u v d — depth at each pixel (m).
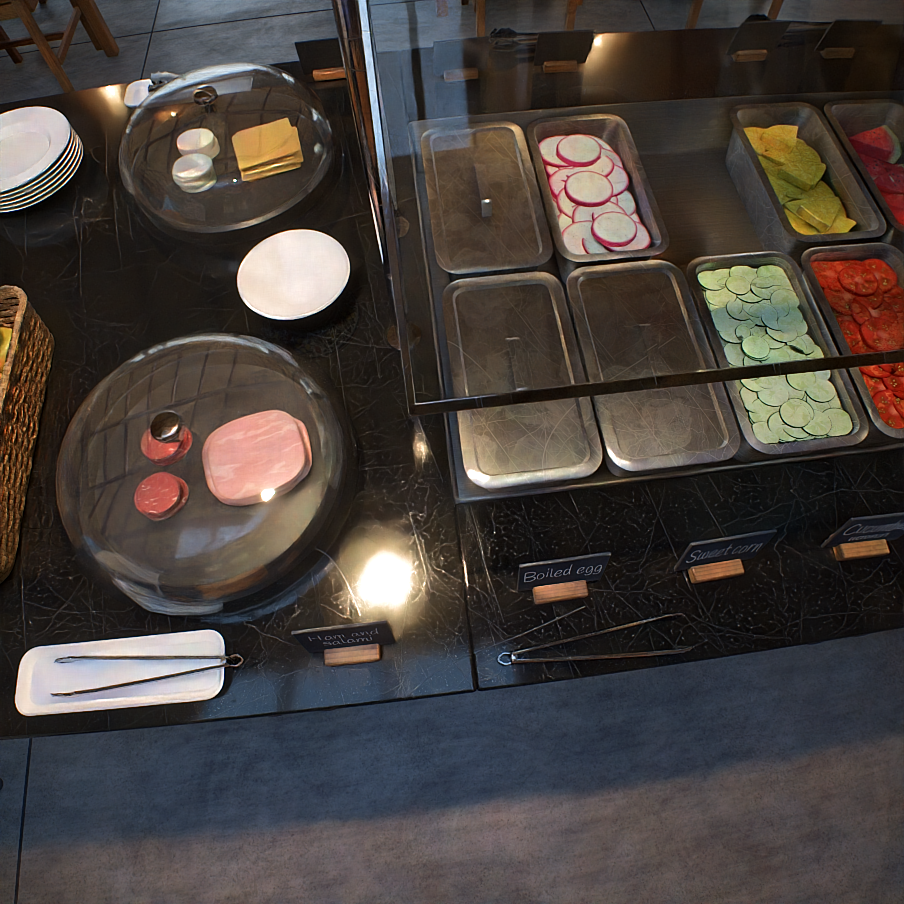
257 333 0.787
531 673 0.608
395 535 0.670
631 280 0.820
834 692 1.369
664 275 0.823
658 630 0.622
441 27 2.454
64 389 0.758
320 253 0.792
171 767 1.334
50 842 1.269
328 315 0.796
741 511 0.673
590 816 1.280
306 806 1.299
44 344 0.757
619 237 0.863
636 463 0.704
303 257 0.798
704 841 1.253
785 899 1.201
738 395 0.740
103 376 0.765
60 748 1.351
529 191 0.887
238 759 1.340
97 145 0.952
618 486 0.689
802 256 0.831
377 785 1.315
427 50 1.031
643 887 1.221
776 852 1.238
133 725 0.592
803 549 0.653
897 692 1.364
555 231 0.855
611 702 1.376
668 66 1.003
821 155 0.957
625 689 1.387
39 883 1.235
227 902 1.222
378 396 0.743
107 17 2.576
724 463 0.810
